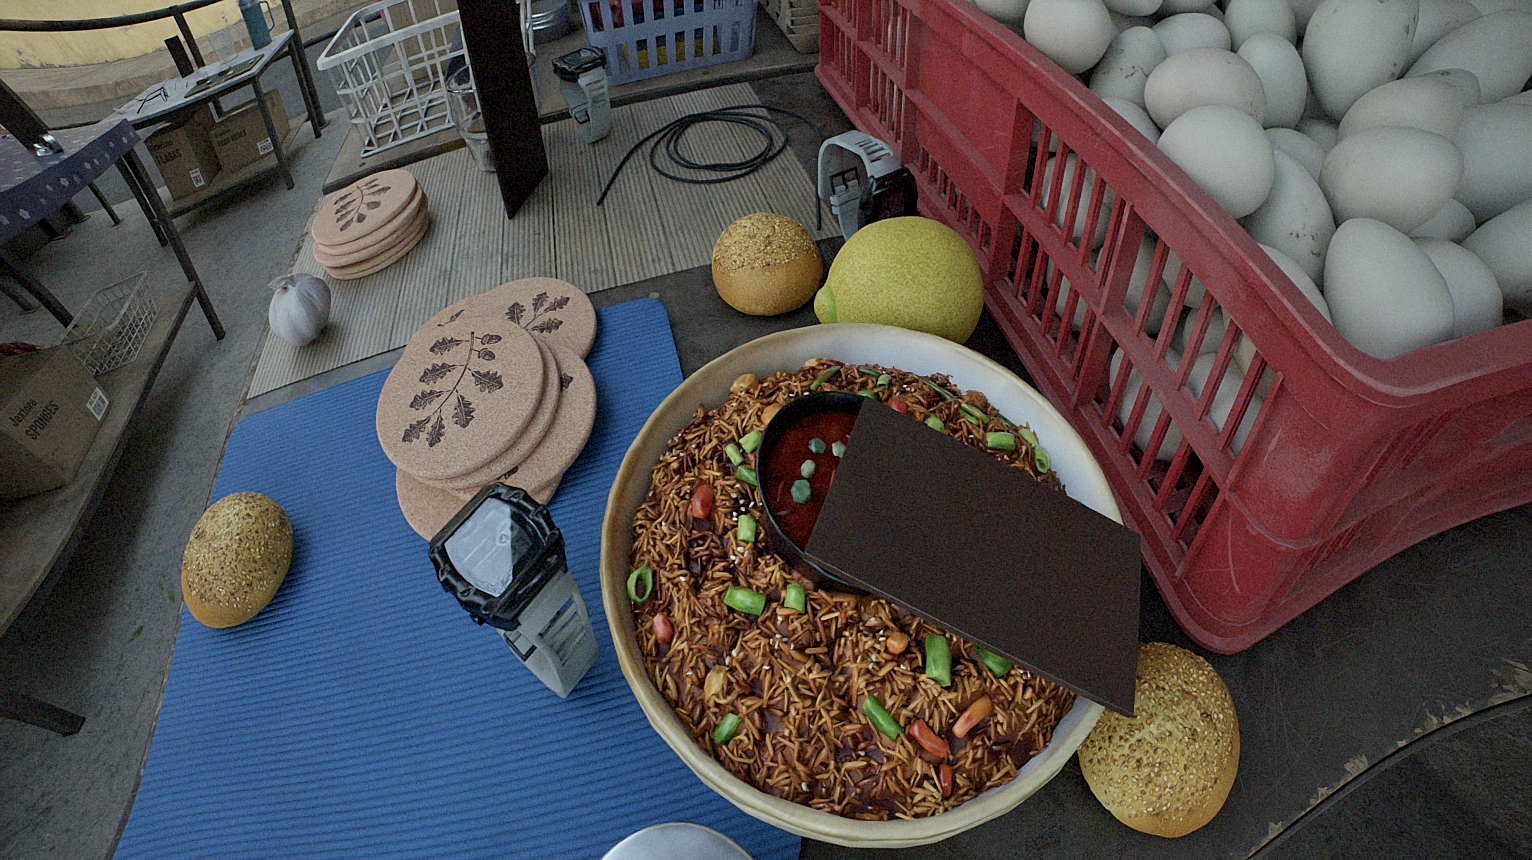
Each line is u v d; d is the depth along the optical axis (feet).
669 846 0.669
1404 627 0.854
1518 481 0.926
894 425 0.829
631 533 0.897
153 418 6.039
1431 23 1.013
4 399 4.050
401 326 1.474
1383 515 0.829
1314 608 0.902
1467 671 0.803
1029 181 1.360
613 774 0.842
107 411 4.902
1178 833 0.701
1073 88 0.926
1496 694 0.781
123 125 5.064
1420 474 0.741
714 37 2.289
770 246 1.358
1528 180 0.732
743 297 1.366
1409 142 0.637
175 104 7.612
